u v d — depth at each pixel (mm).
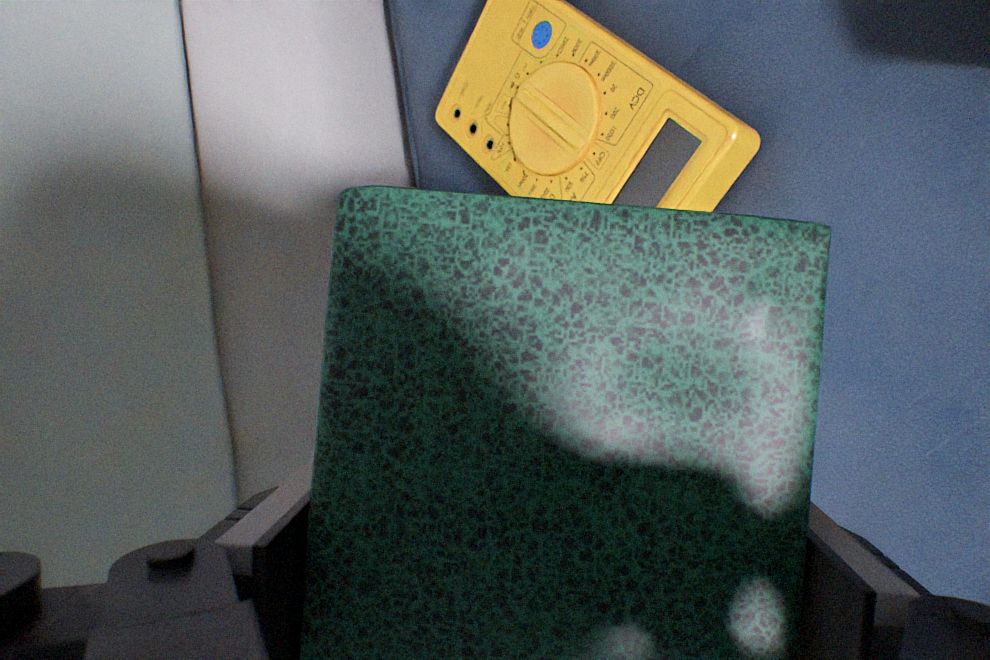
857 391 196
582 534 87
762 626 86
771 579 86
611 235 87
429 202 88
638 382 87
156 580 67
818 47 198
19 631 65
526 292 87
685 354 87
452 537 87
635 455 87
